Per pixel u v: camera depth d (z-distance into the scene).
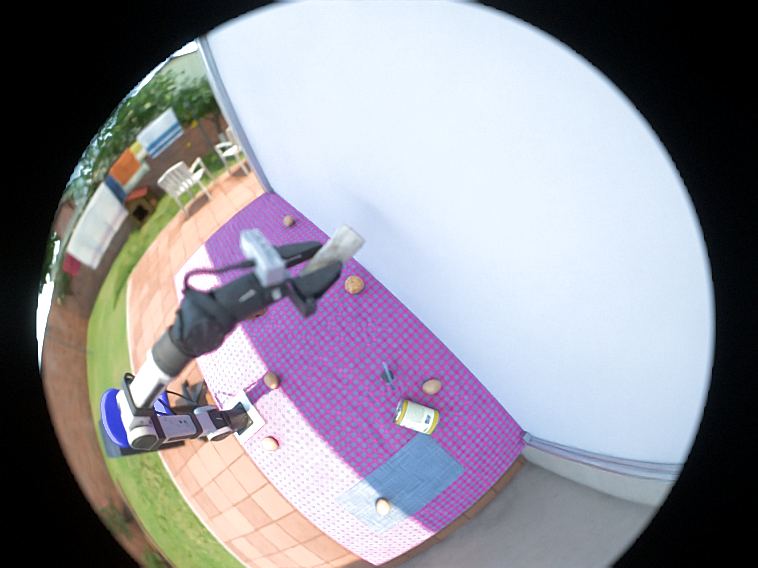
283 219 0.745
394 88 0.114
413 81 0.095
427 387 0.512
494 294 0.269
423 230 0.297
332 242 0.282
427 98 0.108
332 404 0.541
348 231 0.271
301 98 0.187
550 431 0.347
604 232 0.080
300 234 0.713
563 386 0.238
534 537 0.403
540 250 0.157
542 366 0.266
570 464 0.496
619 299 0.095
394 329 0.599
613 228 0.070
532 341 0.256
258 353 0.585
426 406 0.534
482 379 0.522
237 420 0.455
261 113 0.284
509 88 0.052
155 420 0.176
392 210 0.316
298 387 0.555
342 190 0.380
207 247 0.734
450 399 0.537
